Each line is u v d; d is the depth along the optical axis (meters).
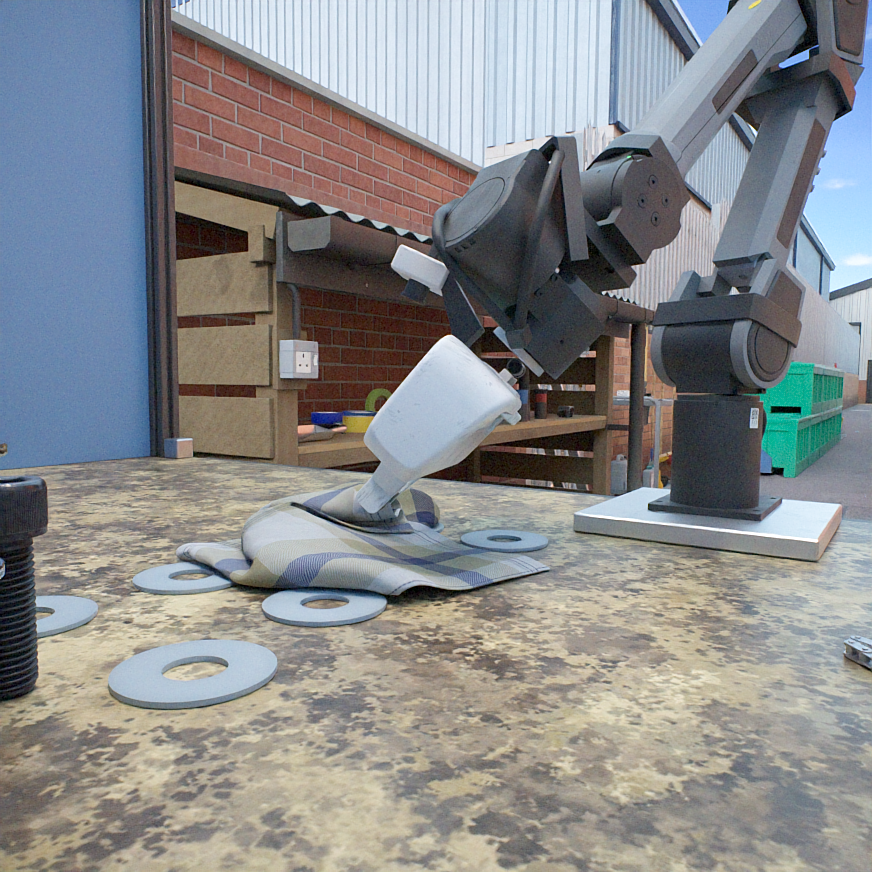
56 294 0.923
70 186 0.931
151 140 1.001
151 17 0.985
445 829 0.182
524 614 0.351
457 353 0.389
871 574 0.430
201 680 0.265
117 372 0.999
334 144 3.028
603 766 0.213
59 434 0.936
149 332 1.030
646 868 0.168
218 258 1.764
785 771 0.211
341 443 1.923
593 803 0.194
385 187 3.324
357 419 2.301
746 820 0.187
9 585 0.250
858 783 0.205
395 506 0.547
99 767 0.210
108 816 0.187
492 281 0.422
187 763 0.213
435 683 0.270
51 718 0.240
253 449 1.742
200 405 1.832
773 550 0.469
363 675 0.277
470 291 0.421
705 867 0.169
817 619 0.347
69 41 0.921
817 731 0.235
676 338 0.554
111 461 0.981
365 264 1.795
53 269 0.919
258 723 0.238
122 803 0.192
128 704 0.251
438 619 0.343
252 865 0.168
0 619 0.248
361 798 0.196
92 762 0.213
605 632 0.327
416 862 0.170
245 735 0.230
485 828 0.183
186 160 2.402
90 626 0.329
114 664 0.286
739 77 0.509
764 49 0.522
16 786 0.200
